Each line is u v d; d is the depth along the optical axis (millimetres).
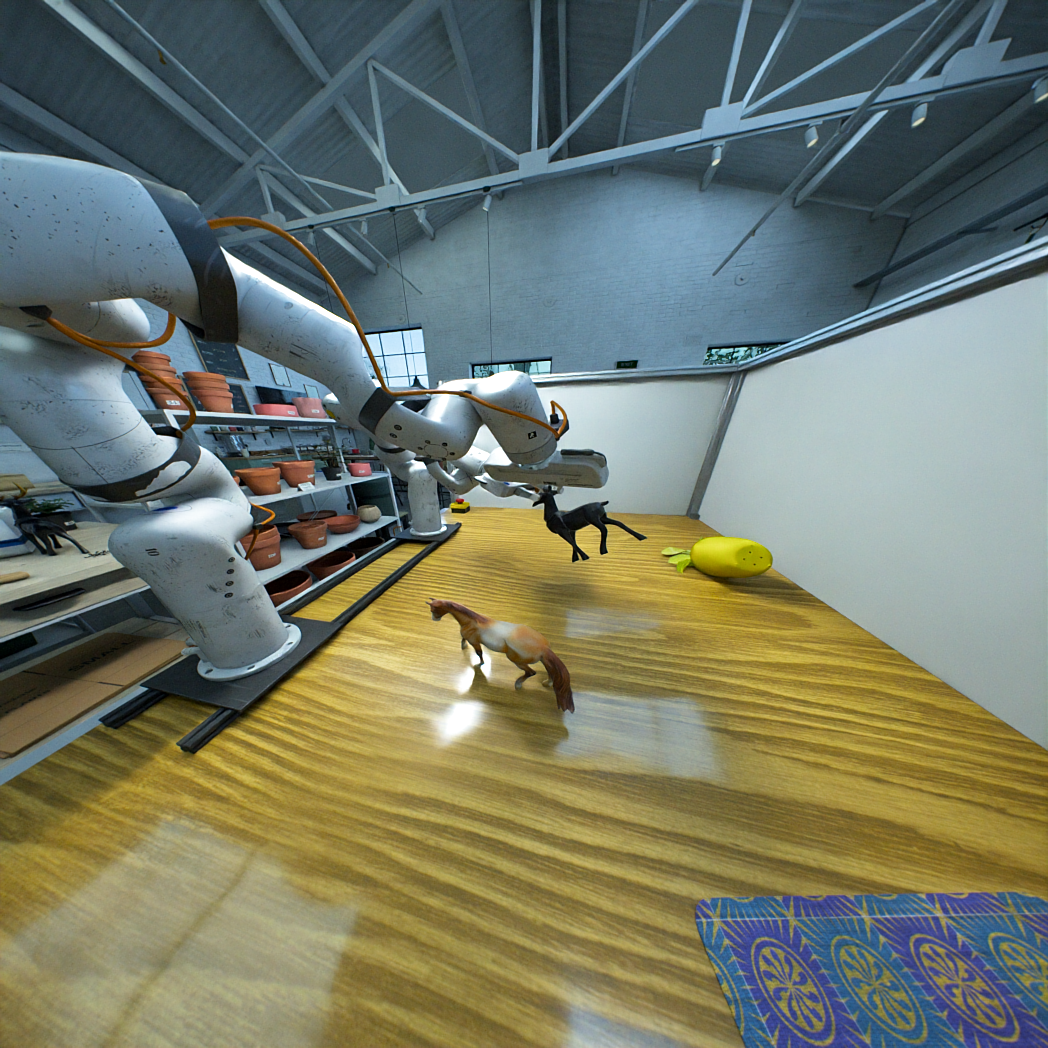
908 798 276
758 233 3968
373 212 3046
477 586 675
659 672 425
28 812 275
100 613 1663
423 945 200
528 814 269
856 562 536
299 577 1482
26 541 793
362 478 1635
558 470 425
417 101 3098
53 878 233
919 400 462
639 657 454
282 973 191
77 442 261
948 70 1976
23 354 240
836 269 3962
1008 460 363
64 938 205
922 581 437
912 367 476
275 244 4277
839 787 286
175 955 198
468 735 340
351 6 2378
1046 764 303
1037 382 346
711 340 4601
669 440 1102
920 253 3260
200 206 3369
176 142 2898
